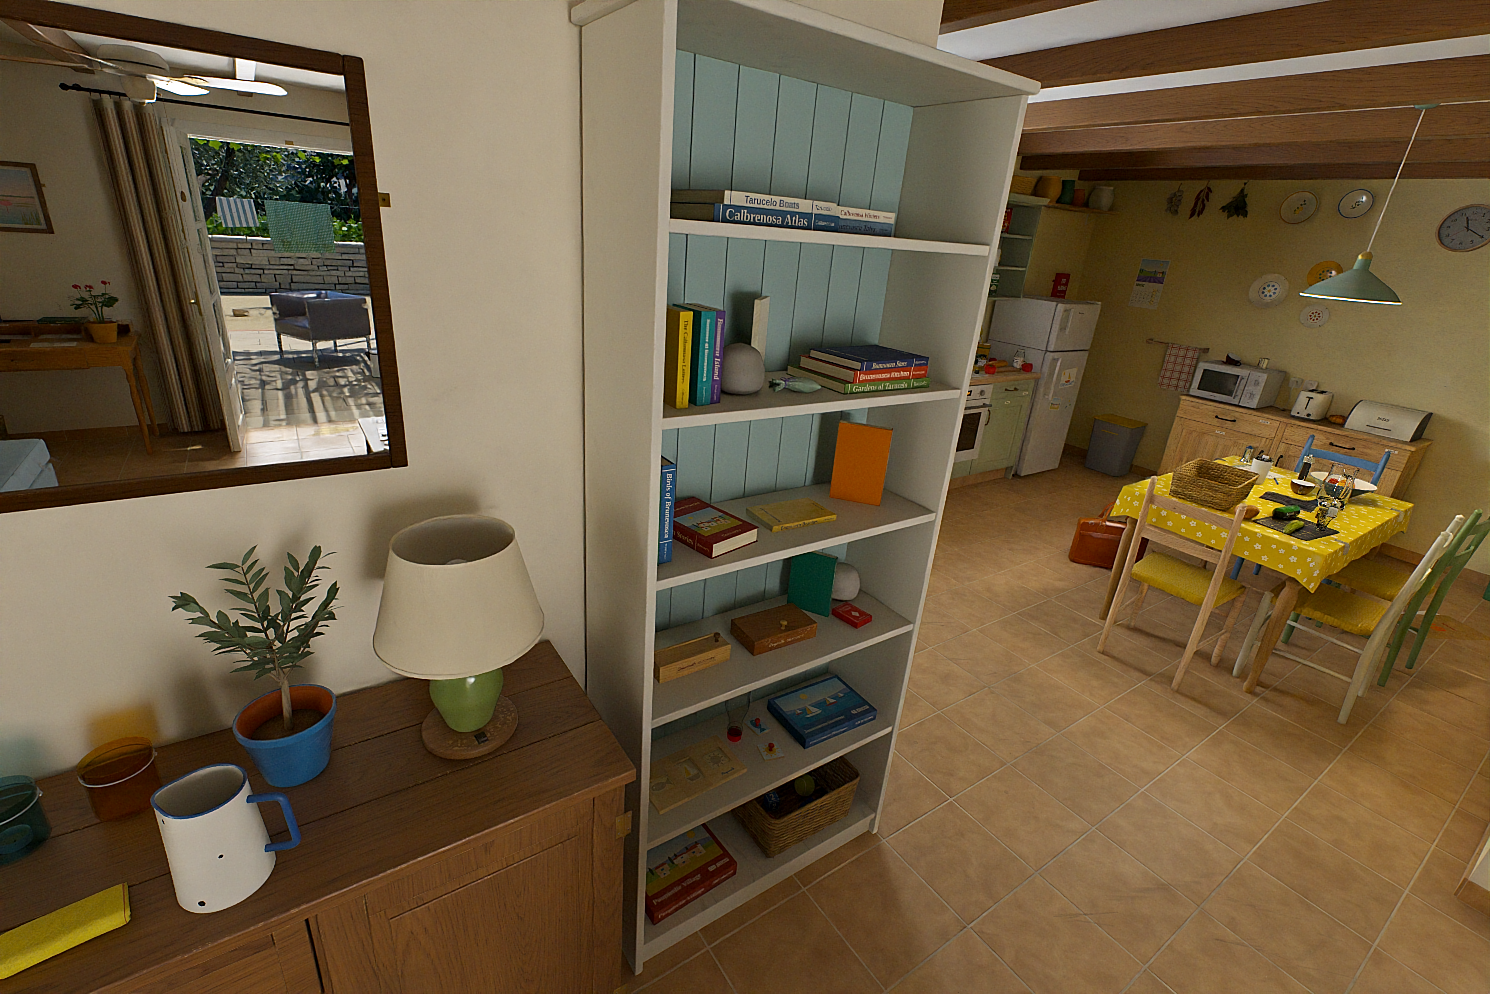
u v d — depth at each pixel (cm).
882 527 164.7
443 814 110.0
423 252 116.4
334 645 131.1
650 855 188.0
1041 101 335.5
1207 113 279.4
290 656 103.4
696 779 174.8
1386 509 329.4
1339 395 480.5
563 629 160.1
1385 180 445.1
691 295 146.0
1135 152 453.3
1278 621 290.0
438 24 106.6
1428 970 188.3
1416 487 454.5
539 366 134.8
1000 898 198.9
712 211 115.7
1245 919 198.7
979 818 226.2
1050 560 420.7
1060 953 184.7
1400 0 172.8
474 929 115.9
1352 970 186.6
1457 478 437.9
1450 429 437.2
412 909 107.3
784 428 174.7
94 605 107.5
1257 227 505.4
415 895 106.0
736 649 169.6
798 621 175.9
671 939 177.2
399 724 128.1
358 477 123.0
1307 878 213.9
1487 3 161.1
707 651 160.1
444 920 111.5
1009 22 223.0
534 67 116.1
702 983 170.2
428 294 119.1
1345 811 242.0
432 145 111.7
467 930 115.1
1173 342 563.9
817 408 138.6
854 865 205.5
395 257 114.3
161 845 101.0
